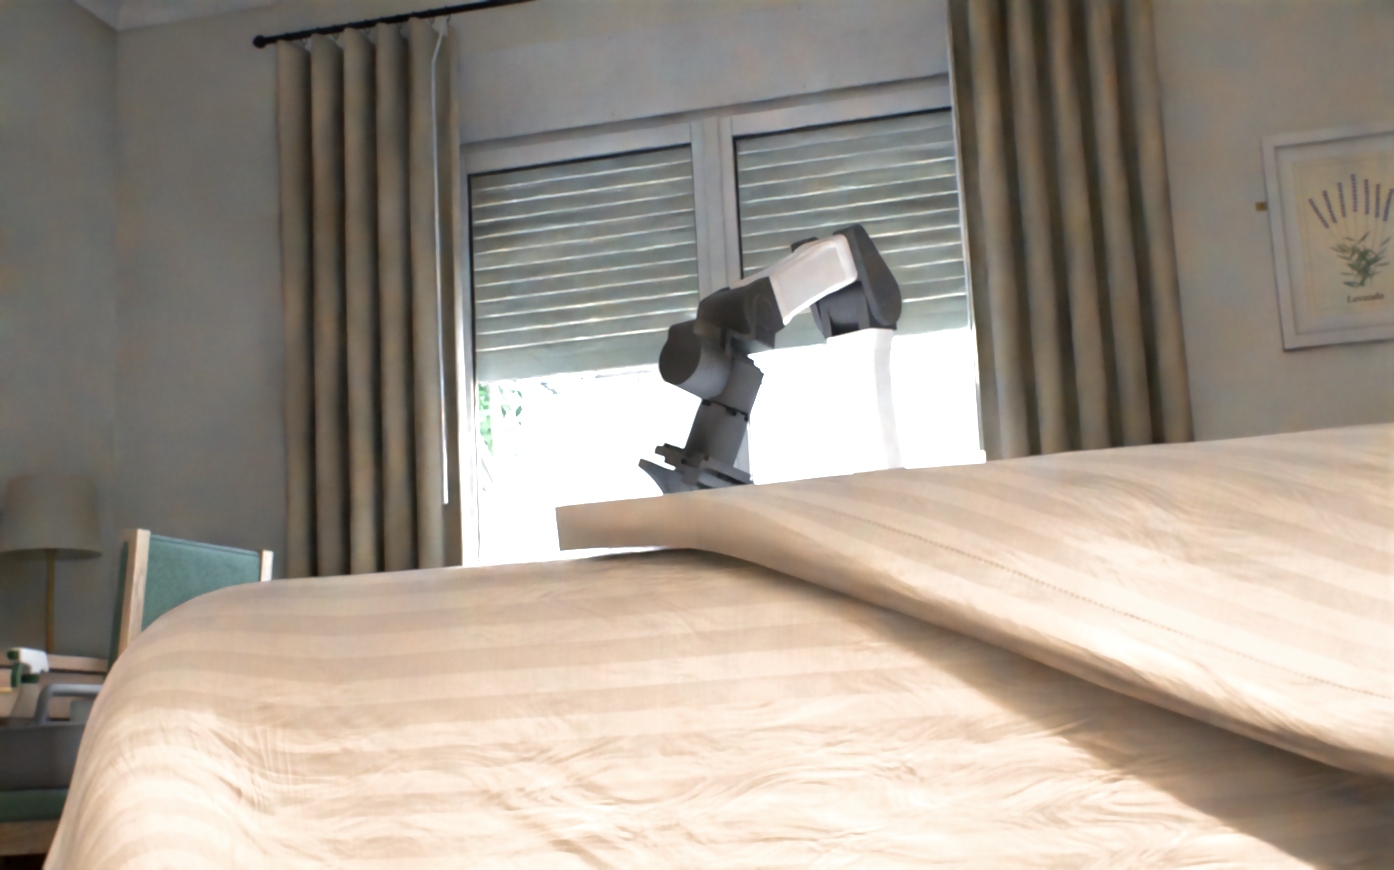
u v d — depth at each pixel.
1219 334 4.180
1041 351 4.033
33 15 4.670
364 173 4.560
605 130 4.676
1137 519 0.895
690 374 1.732
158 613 3.092
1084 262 4.040
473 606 1.012
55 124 4.727
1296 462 0.900
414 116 4.516
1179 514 0.890
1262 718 0.831
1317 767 0.872
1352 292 4.112
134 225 4.966
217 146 4.939
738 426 1.794
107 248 4.927
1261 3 4.278
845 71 4.502
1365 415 4.070
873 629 0.937
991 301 4.095
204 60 4.993
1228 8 4.296
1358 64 4.199
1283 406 4.119
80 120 4.849
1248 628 0.850
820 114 4.526
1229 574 0.864
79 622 4.629
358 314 4.478
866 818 0.916
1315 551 0.860
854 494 0.957
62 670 3.666
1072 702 0.900
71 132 4.800
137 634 3.033
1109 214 4.048
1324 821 0.867
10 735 3.102
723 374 1.759
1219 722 0.853
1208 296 4.201
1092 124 4.218
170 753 0.995
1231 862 0.873
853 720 0.925
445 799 0.978
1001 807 0.903
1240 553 0.868
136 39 5.061
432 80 4.457
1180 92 4.293
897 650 0.929
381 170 4.517
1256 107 4.242
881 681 0.926
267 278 4.835
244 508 4.743
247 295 4.842
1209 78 4.281
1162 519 0.891
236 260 4.867
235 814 0.998
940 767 0.912
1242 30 4.280
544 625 0.990
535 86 4.711
